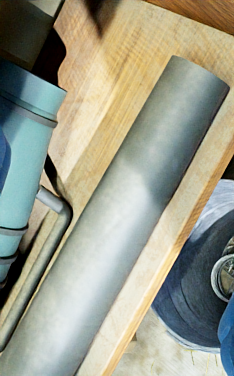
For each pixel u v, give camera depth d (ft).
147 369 4.091
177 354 3.983
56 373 1.787
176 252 1.867
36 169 1.873
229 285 3.785
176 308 3.393
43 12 2.366
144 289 1.859
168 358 4.015
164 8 2.007
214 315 3.591
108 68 2.096
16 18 2.304
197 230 3.616
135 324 1.897
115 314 1.904
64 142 2.153
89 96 2.123
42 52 2.297
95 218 1.744
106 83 2.089
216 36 1.868
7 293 2.185
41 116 1.814
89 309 1.761
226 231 3.800
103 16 2.151
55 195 2.004
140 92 1.998
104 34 2.133
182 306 3.435
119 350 1.903
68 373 1.817
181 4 1.820
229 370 0.446
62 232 2.051
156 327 4.107
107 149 2.036
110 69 2.090
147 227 1.760
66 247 1.794
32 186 1.881
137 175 1.710
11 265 2.198
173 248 1.840
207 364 3.845
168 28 1.978
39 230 2.149
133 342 4.102
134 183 1.712
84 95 2.138
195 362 3.900
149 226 1.764
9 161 0.421
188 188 1.832
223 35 1.854
